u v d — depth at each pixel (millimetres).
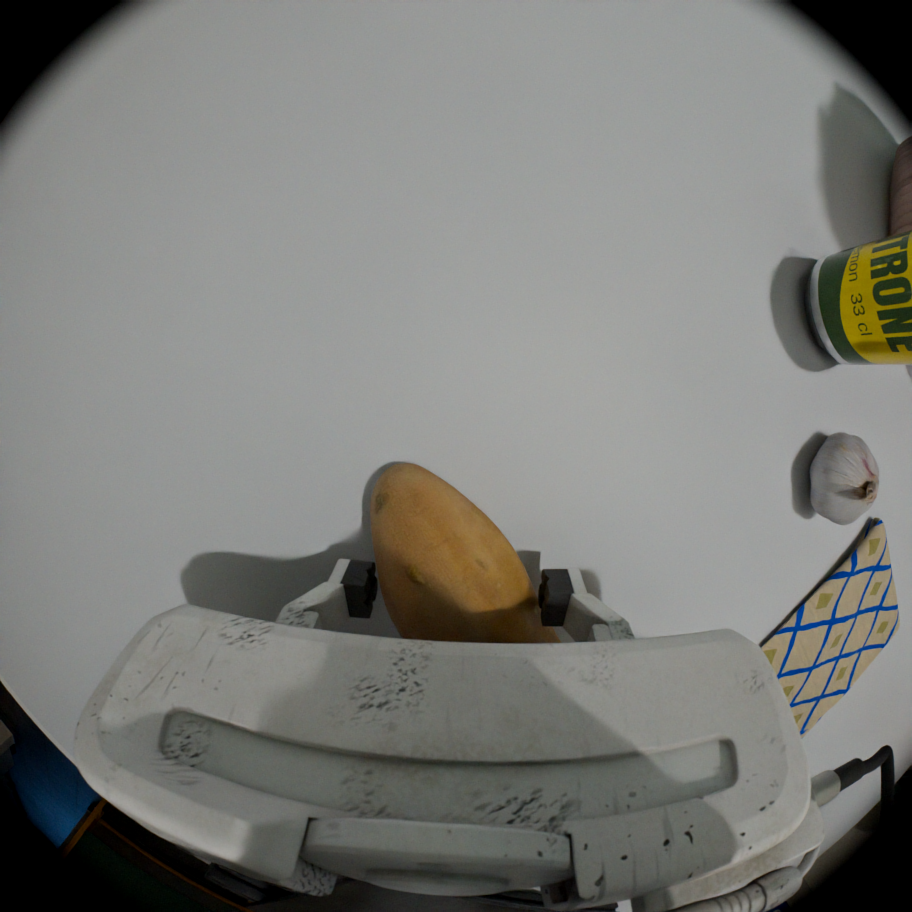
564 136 153
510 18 138
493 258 163
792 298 163
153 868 1210
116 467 176
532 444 175
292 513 179
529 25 139
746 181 153
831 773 54
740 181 153
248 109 147
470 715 84
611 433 174
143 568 185
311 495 178
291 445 175
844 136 140
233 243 160
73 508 180
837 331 140
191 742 68
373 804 63
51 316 162
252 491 178
